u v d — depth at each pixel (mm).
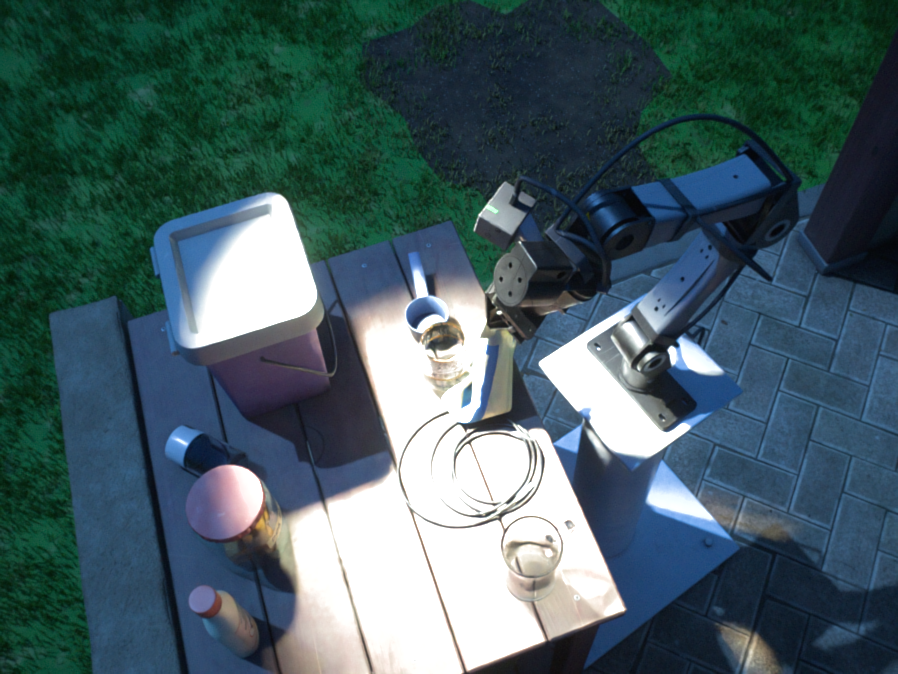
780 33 2789
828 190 2165
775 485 2013
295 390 1310
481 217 991
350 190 2543
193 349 1106
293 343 1196
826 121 2581
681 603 1890
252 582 1207
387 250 1494
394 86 2774
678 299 1184
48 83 2831
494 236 1003
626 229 949
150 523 1252
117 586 1206
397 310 1429
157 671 1145
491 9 2944
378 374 1368
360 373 1371
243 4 3008
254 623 1161
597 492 1628
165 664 1149
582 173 2546
